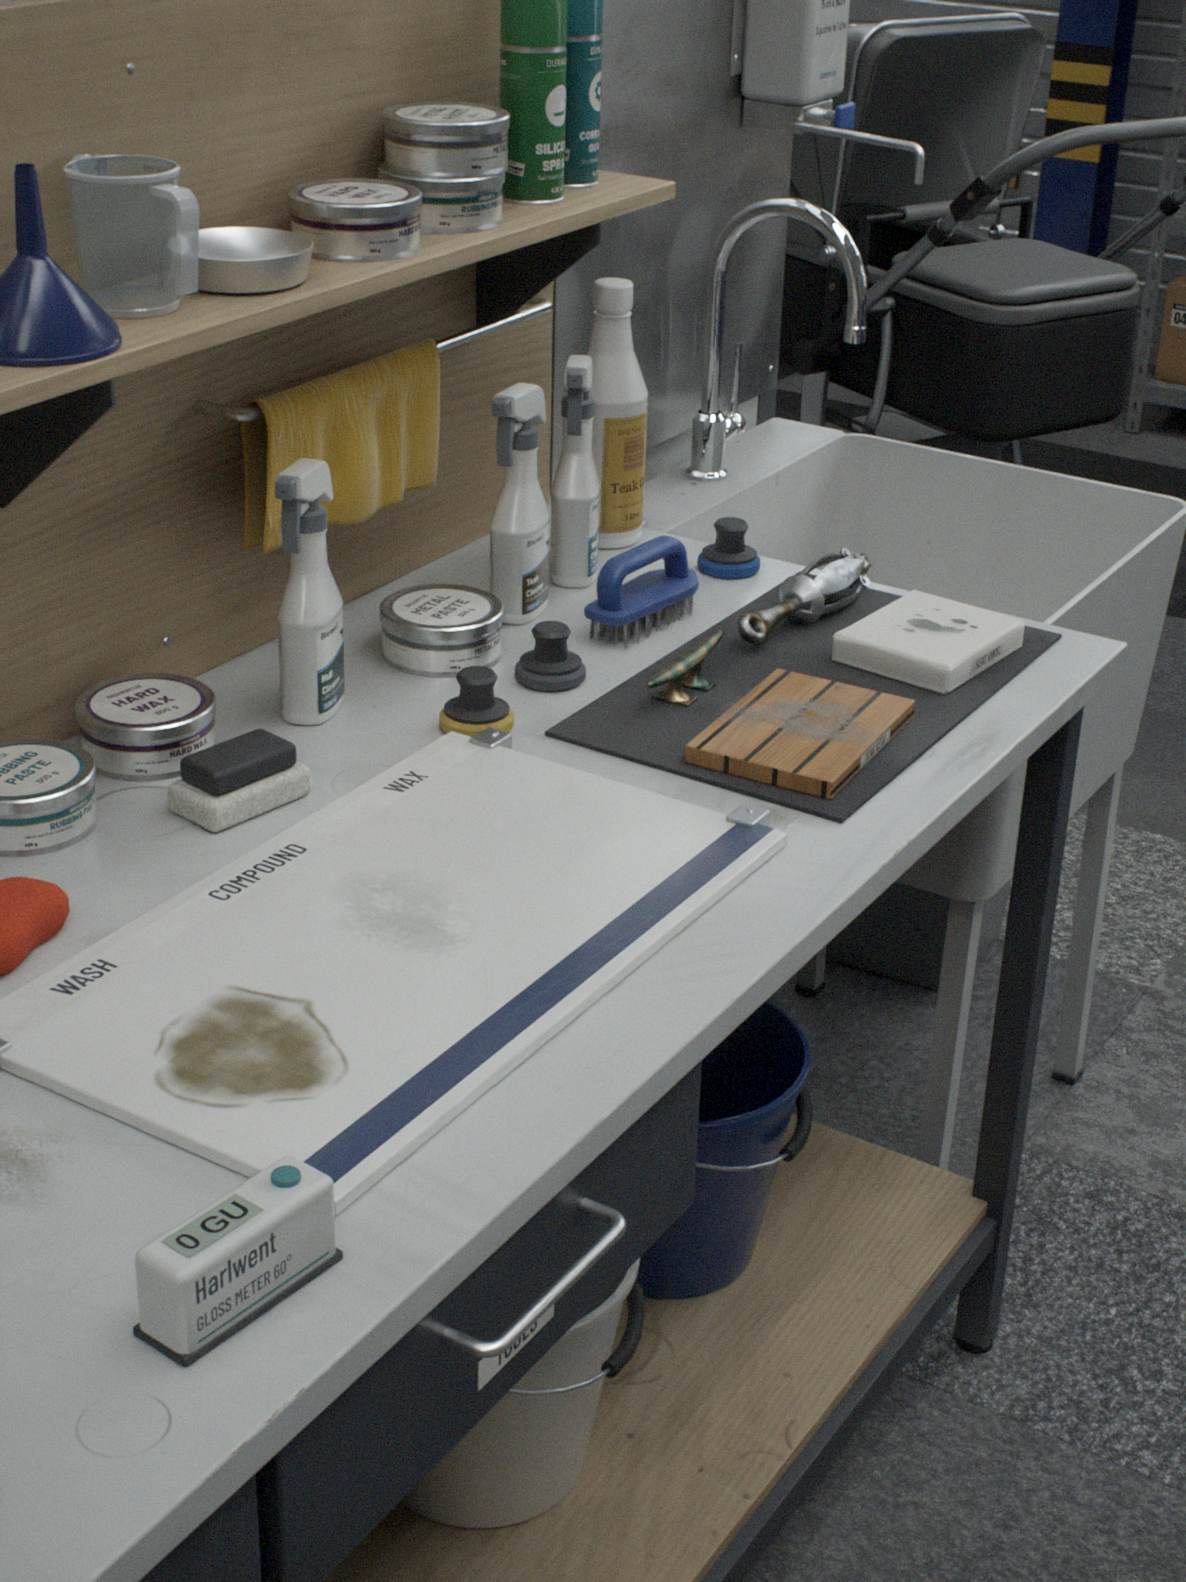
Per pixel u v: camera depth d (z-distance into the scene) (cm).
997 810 246.6
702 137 268.1
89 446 189.8
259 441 203.3
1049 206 610.5
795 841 183.7
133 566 198.6
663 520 265.1
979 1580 230.5
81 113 179.1
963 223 445.1
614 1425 218.5
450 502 239.3
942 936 329.4
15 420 175.7
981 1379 258.0
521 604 222.8
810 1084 311.6
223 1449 119.1
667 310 271.8
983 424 398.0
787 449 291.1
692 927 170.5
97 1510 114.9
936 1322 242.1
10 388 160.0
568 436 228.4
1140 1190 291.5
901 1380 257.5
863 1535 235.7
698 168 269.2
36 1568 111.3
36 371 163.7
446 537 240.4
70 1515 114.5
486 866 175.8
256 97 196.3
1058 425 404.4
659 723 202.6
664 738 199.7
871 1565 232.0
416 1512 207.0
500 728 199.3
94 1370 124.3
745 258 285.5
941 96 442.6
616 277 259.5
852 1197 252.6
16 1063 149.4
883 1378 230.5
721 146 272.6
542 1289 149.3
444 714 200.5
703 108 266.5
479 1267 140.5
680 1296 235.4
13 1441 119.2
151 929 165.5
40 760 182.2
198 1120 143.9
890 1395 255.2
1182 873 370.6
